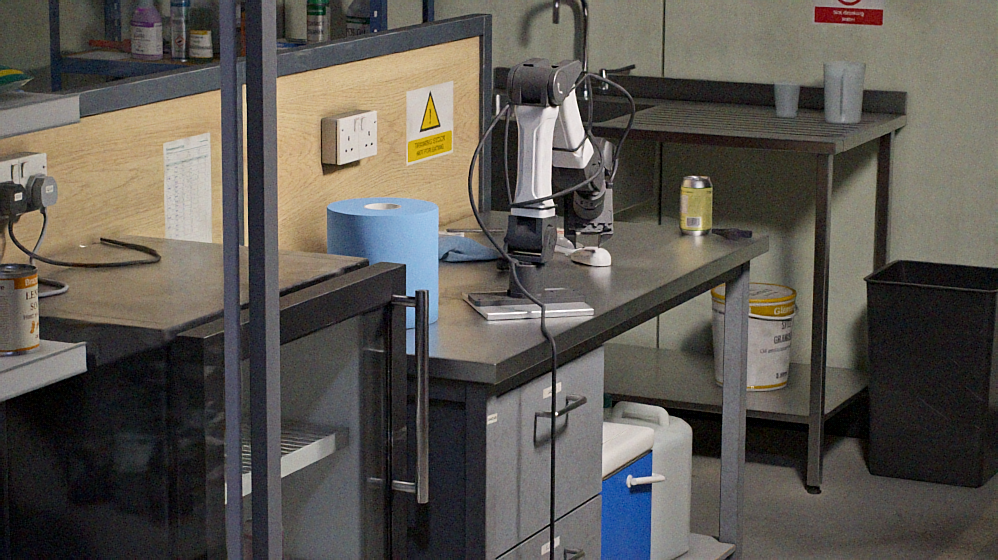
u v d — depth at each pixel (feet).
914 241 22.412
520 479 14.086
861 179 22.519
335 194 16.040
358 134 15.951
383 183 16.612
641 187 22.519
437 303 14.401
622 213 23.562
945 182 22.197
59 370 11.074
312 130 15.700
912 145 22.264
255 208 10.747
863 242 22.615
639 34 23.172
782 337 21.865
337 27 24.493
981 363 21.111
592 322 14.502
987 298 20.966
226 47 10.620
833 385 22.143
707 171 23.129
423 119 17.039
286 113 15.393
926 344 21.278
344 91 16.022
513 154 21.931
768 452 22.465
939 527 20.271
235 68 10.644
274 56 10.697
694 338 23.479
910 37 22.099
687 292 16.159
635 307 15.074
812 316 20.910
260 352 10.864
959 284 22.043
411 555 14.072
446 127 17.362
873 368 21.529
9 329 10.981
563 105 14.822
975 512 20.688
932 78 22.080
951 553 19.590
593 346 14.847
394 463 13.276
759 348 21.798
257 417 10.930
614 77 23.279
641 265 16.048
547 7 23.514
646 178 22.602
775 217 22.928
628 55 23.255
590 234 15.730
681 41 23.012
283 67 15.239
